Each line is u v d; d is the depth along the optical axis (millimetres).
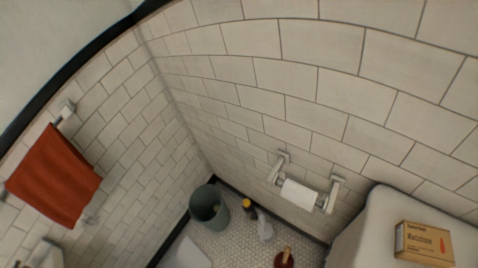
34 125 326
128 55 570
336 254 408
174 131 892
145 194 831
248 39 317
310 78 285
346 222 502
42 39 285
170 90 771
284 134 445
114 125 608
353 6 155
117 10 468
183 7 355
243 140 622
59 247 432
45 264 346
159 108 775
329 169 405
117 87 575
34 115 316
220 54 399
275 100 386
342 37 196
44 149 325
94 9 396
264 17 260
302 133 395
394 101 187
